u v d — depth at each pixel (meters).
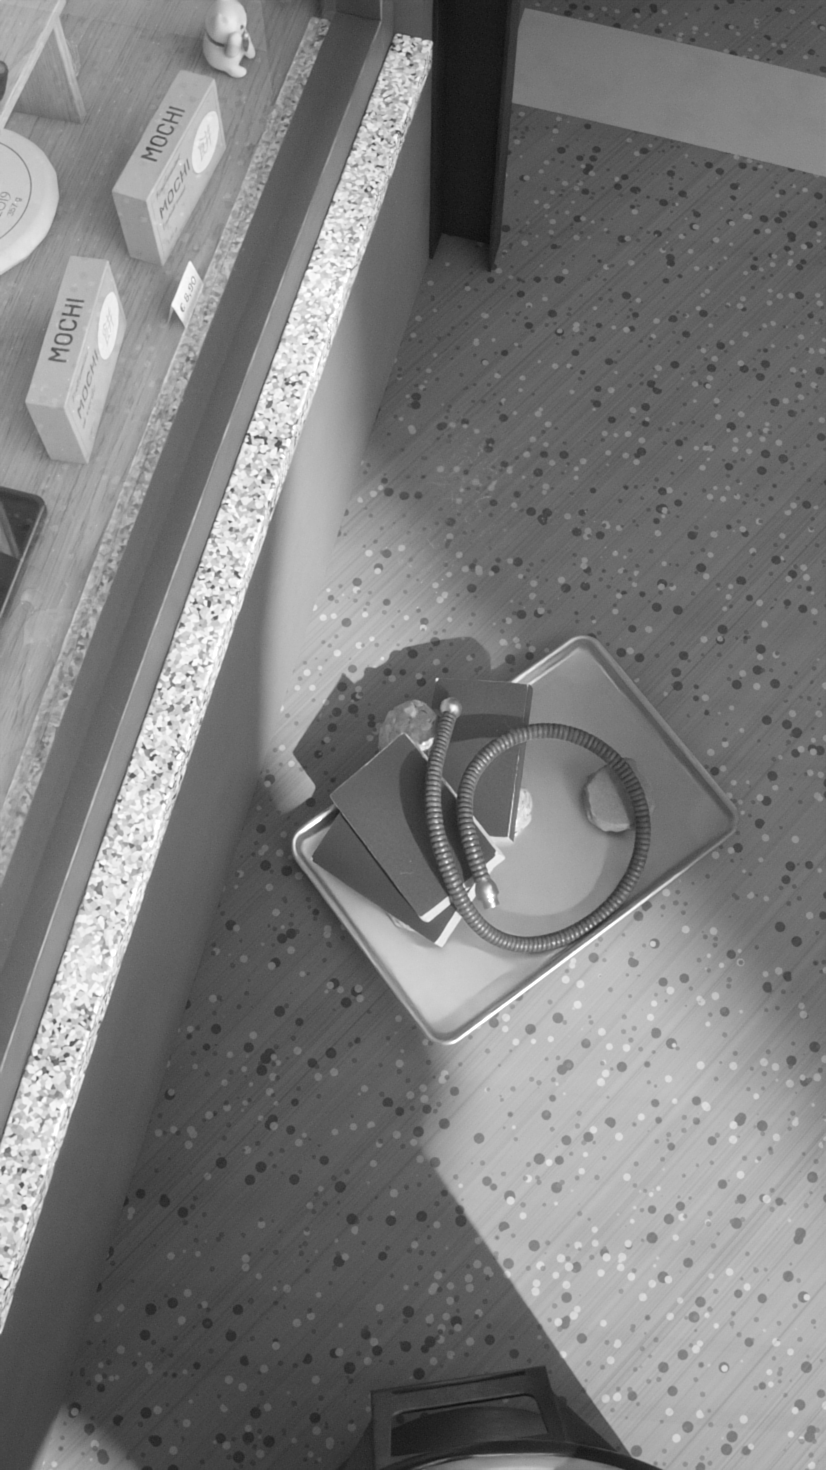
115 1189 1.547
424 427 1.910
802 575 1.845
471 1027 1.650
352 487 1.879
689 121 2.069
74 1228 1.401
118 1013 1.362
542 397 1.924
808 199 2.027
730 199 2.026
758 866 1.729
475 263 1.990
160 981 1.509
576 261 1.992
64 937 1.236
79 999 1.230
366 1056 1.661
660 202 2.024
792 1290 1.579
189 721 1.307
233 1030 1.670
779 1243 1.595
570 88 2.087
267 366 1.411
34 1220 1.194
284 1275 1.586
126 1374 1.552
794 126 2.068
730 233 2.008
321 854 1.702
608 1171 1.621
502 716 1.711
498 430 1.909
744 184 2.034
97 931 1.248
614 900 1.695
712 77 2.095
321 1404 1.543
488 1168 1.622
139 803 1.283
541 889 1.720
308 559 1.713
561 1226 1.602
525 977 1.688
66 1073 1.211
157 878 1.380
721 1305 1.574
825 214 2.019
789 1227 1.600
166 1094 1.647
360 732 1.781
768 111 2.076
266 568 1.500
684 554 1.854
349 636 1.819
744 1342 1.562
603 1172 1.620
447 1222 1.604
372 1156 1.626
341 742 1.777
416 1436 1.366
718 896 1.718
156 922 1.423
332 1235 1.600
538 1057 1.660
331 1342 1.564
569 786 1.759
